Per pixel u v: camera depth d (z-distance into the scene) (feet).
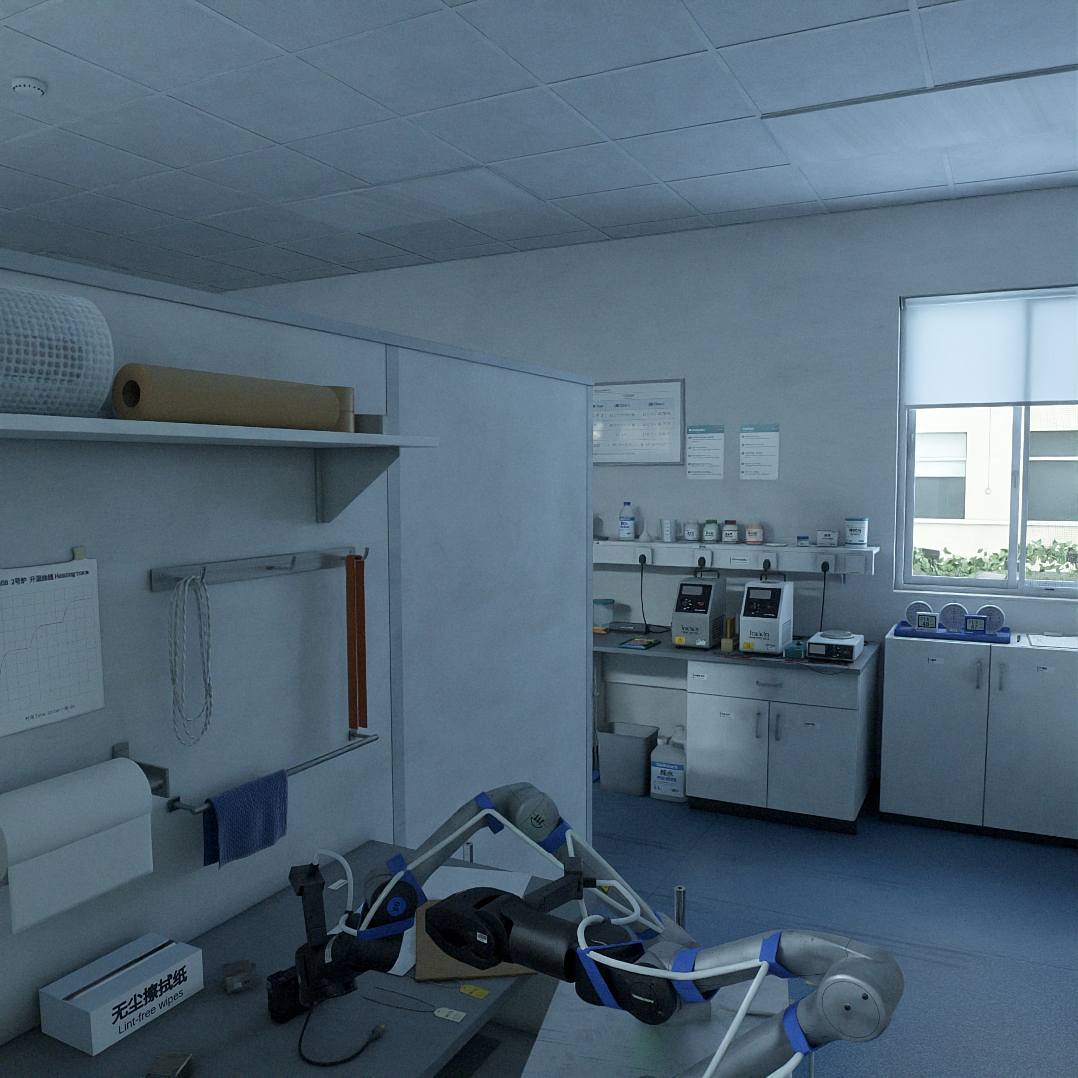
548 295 17.799
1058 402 14.026
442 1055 4.437
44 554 4.608
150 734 5.228
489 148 12.255
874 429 15.220
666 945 3.309
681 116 11.137
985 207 14.214
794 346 15.728
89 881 4.331
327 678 6.604
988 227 14.216
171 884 5.384
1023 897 11.587
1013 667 13.164
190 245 17.290
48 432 3.868
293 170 13.071
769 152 12.388
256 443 5.431
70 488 4.728
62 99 10.387
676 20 8.719
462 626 8.222
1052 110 10.636
